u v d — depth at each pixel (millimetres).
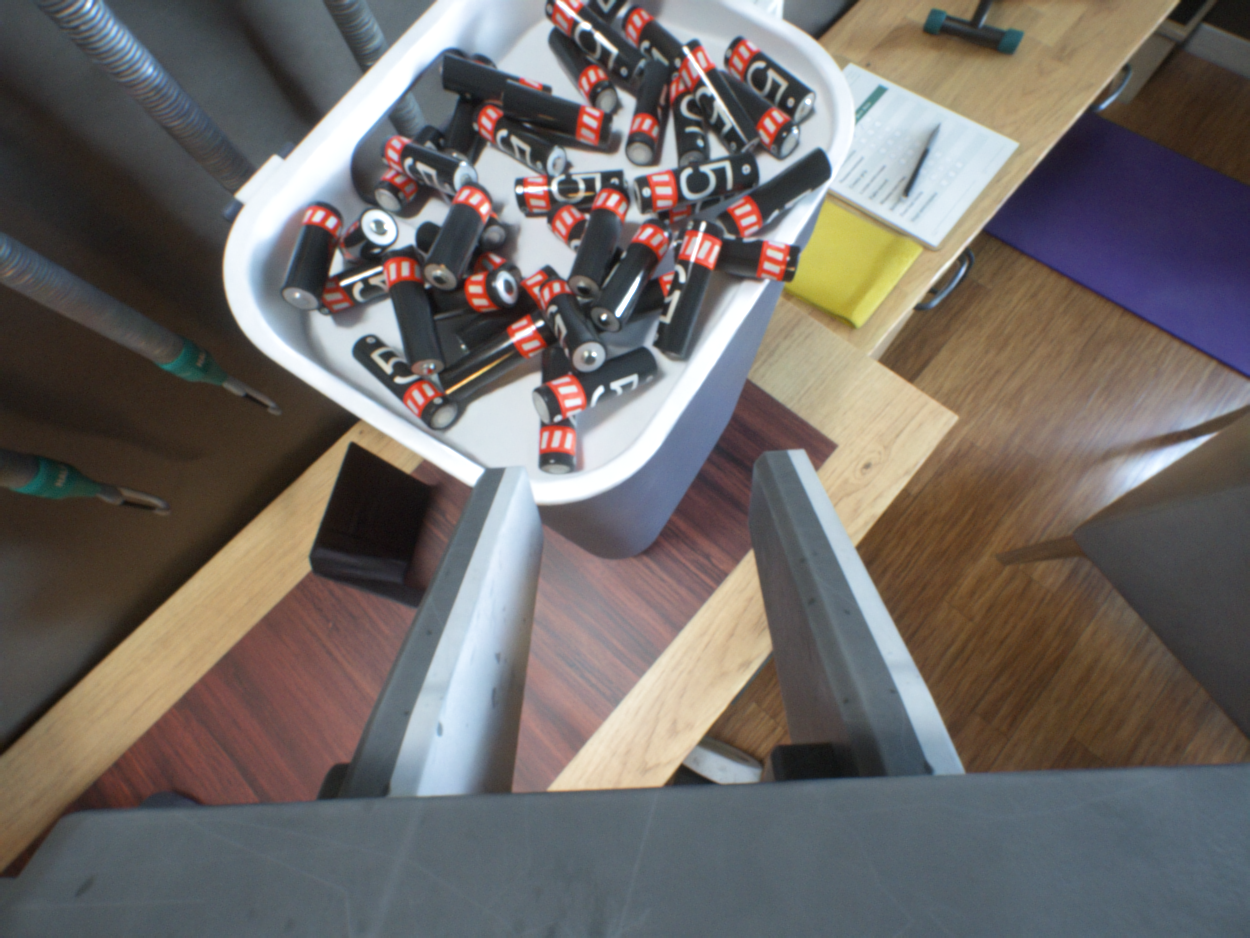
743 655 493
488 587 73
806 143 238
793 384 567
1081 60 765
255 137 365
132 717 518
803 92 229
